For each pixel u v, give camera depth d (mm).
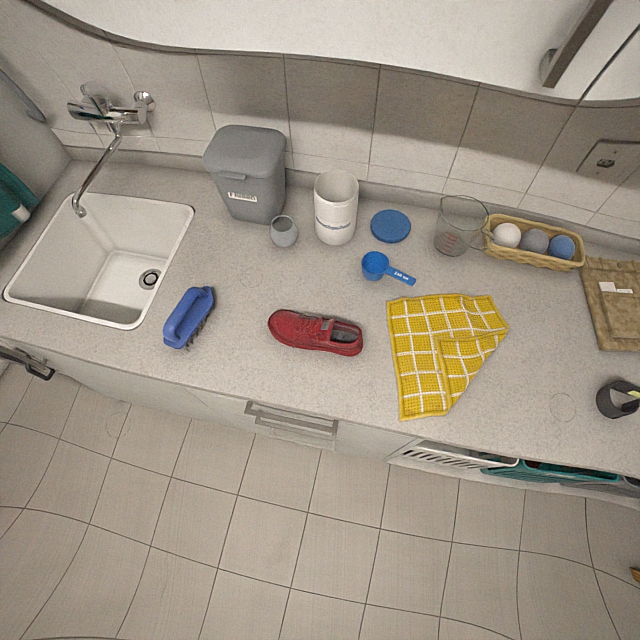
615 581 1369
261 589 1351
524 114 701
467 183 904
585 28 285
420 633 1283
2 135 904
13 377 1699
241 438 1601
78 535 1411
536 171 819
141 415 1638
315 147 907
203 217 973
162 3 360
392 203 997
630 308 832
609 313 825
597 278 884
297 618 1305
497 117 726
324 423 964
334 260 917
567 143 730
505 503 1489
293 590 1352
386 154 882
